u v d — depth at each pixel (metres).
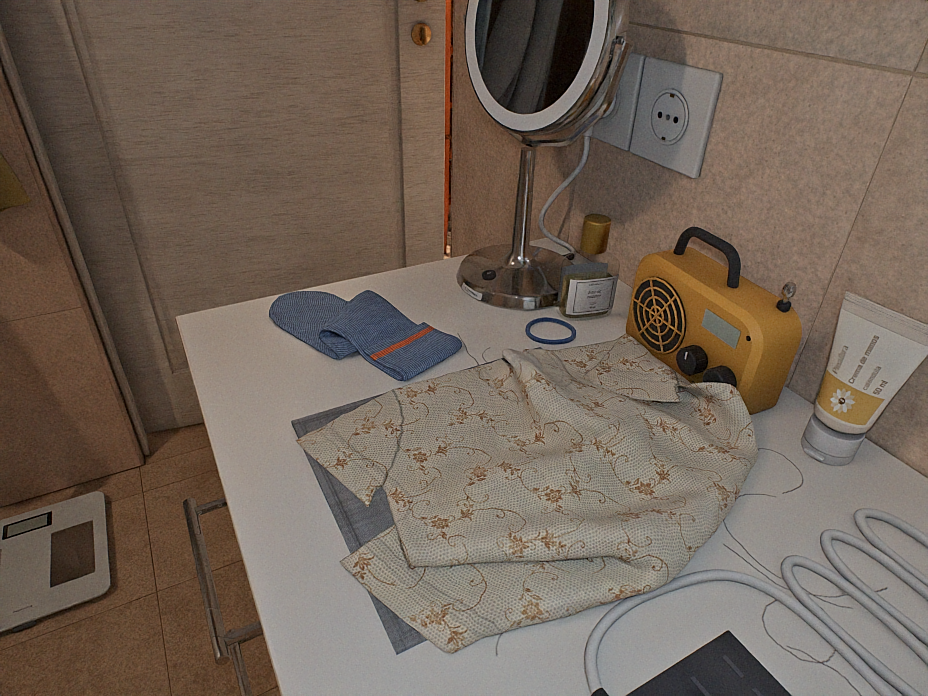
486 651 0.309
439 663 0.303
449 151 2.367
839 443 0.412
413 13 1.286
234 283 1.476
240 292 1.493
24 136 1.090
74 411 1.381
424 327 0.545
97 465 1.475
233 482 0.399
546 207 0.688
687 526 0.344
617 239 0.640
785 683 0.299
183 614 1.205
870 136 0.399
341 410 0.455
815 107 0.425
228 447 0.426
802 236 0.457
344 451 0.416
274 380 0.489
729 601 0.335
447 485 0.382
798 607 0.327
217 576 1.277
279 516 0.377
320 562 0.350
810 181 0.441
